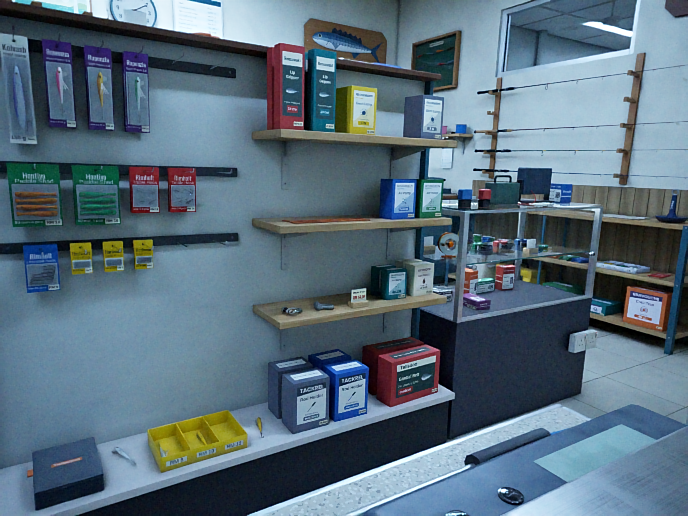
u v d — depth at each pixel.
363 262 1.963
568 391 2.509
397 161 1.968
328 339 1.936
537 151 4.203
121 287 1.505
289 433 1.628
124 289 1.510
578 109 3.879
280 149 1.699
